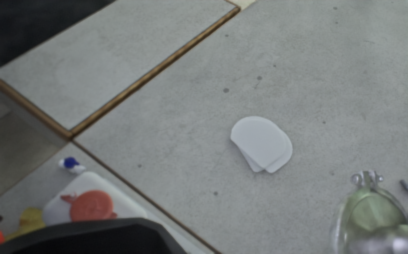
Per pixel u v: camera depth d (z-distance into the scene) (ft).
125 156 2.784
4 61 3.233
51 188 2.600
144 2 3.827
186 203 2.603
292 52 3.548
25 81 3.130
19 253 1.526
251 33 3.664
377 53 3.619
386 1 4.114
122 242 1.635
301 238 2.514
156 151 2.827
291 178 2.771
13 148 5.532
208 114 3.060
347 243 2.095
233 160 2.826
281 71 3.395
